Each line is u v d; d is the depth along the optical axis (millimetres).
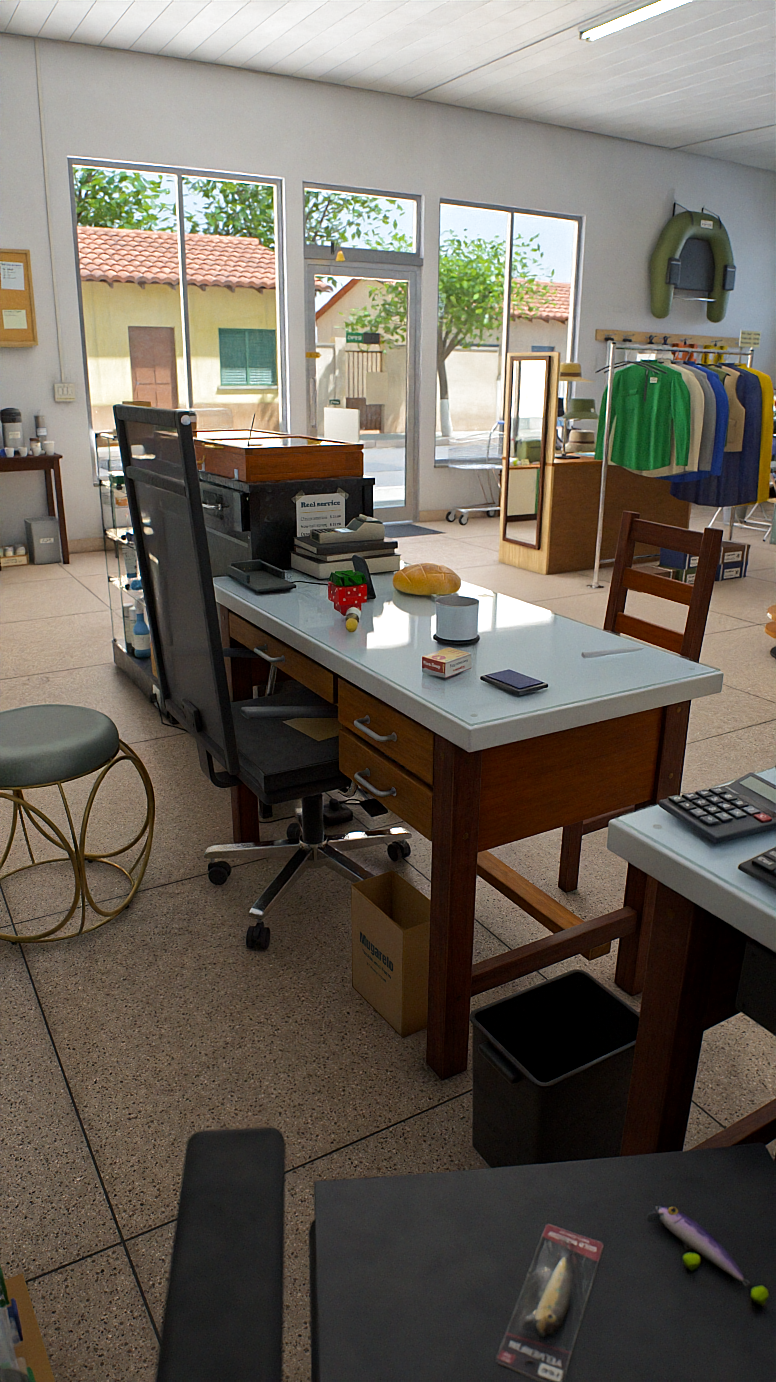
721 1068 1741
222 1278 559
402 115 6989
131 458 2003
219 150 6386
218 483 2589
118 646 3999
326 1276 758
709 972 1097
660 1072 1129
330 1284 751
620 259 8465
